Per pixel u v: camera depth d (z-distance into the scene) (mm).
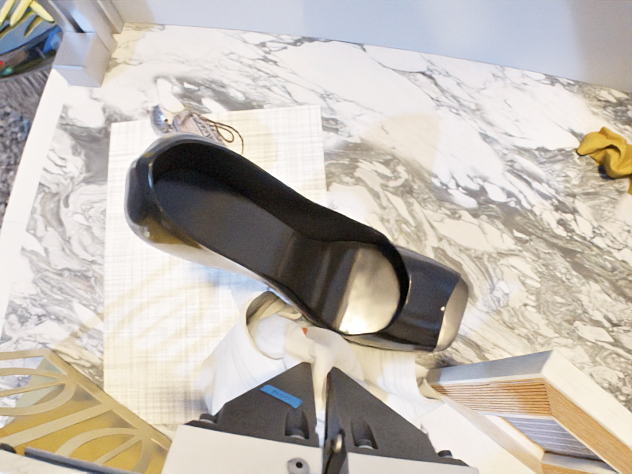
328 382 176
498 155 373
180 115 330
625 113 379
